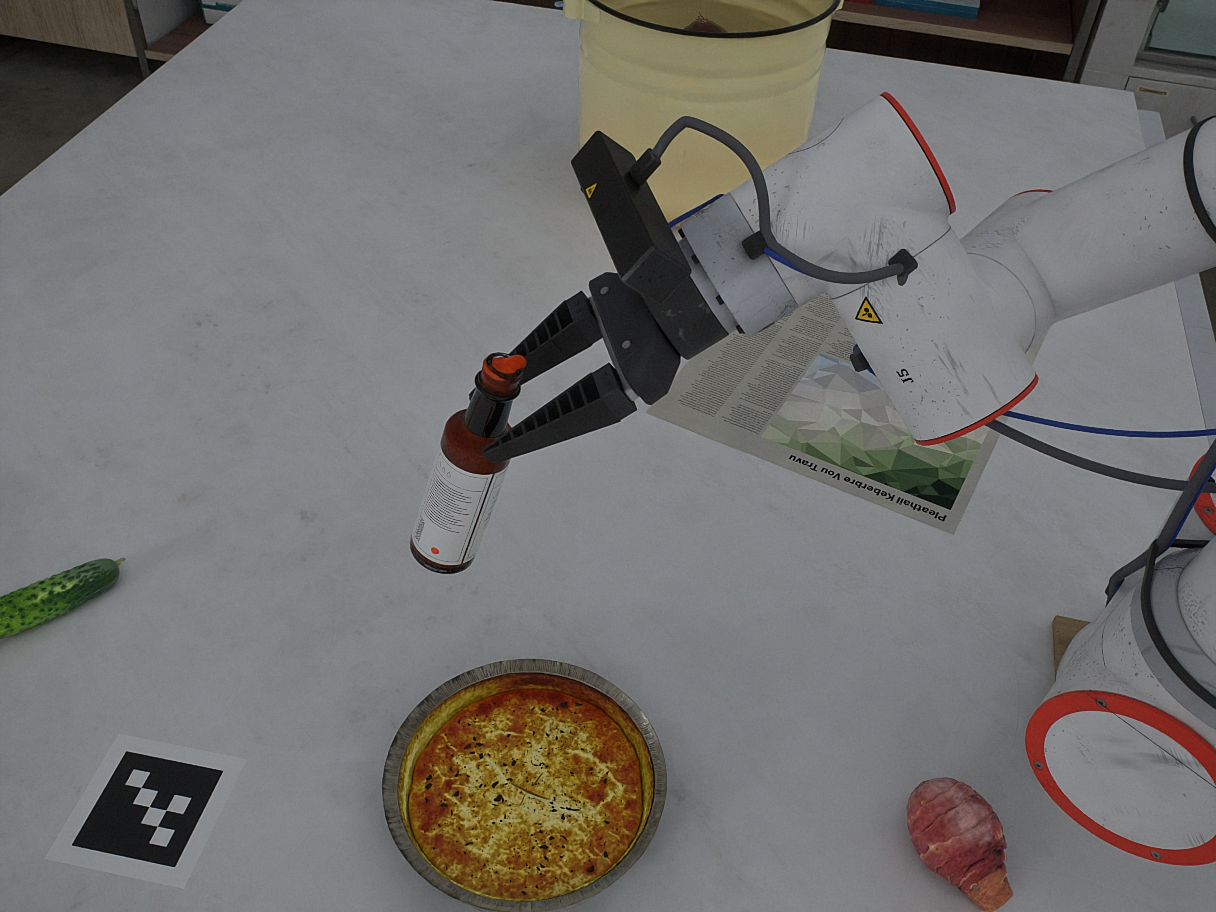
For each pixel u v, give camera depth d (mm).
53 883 713
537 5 3470
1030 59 3203
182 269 1197
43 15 3207
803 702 837
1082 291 669
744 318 650
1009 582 931
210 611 873
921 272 626
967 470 1026
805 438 1048
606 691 786
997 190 1394
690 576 921
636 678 846
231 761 781
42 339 1102
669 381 666
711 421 1059
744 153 604
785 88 1185
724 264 636
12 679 821
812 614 898
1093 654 633
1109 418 1089
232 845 737
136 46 3193
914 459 1034
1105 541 970
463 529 741
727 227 638
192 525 936
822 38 1192
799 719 826
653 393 660
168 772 772
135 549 915
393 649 855
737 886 732
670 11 1370
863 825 767
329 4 1707
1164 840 621
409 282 1198
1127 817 630
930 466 1028
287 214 1283
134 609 871
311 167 1360
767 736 815
